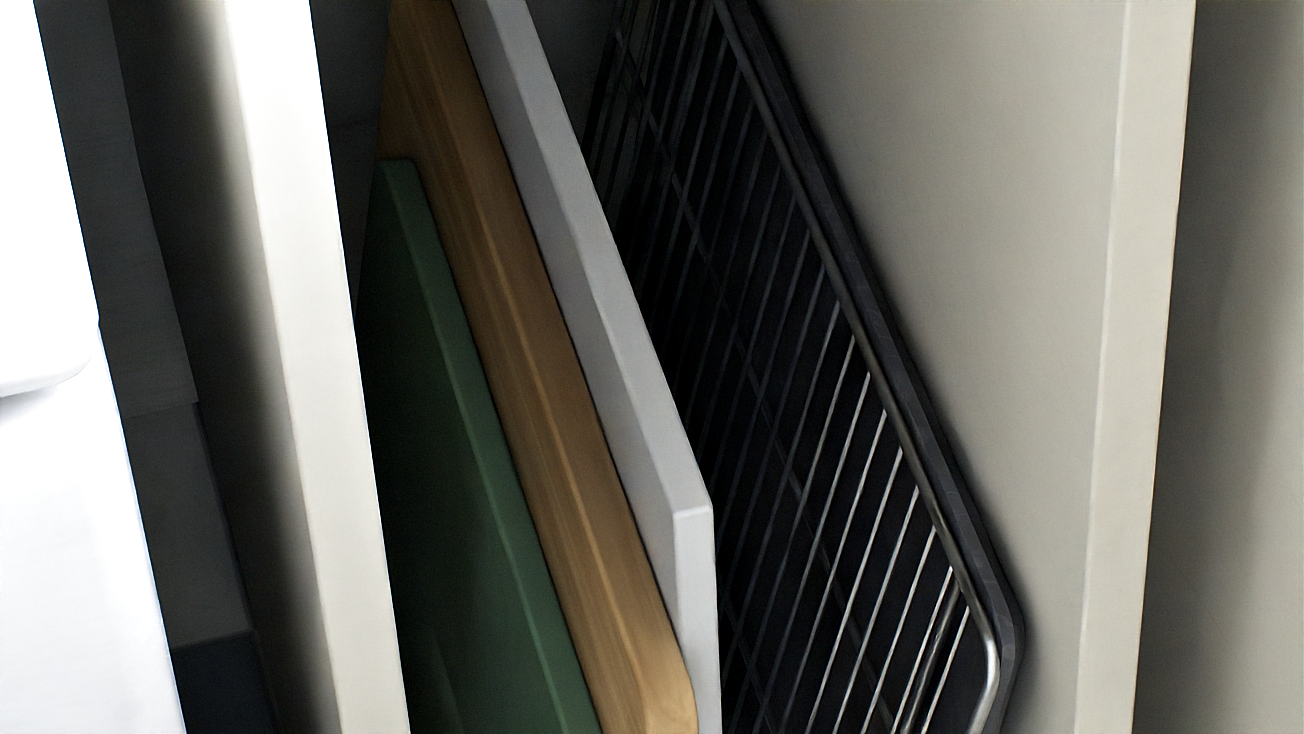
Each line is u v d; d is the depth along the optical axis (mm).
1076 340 985
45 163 747
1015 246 1026
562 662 1146
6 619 835
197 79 981
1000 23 990
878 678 1169
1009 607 1102
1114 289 948
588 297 1130
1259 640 1087
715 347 1369
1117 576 1033
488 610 1204
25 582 828
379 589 955
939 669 1176
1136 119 906
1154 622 1193
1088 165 938
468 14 1262
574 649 1152
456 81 1263
